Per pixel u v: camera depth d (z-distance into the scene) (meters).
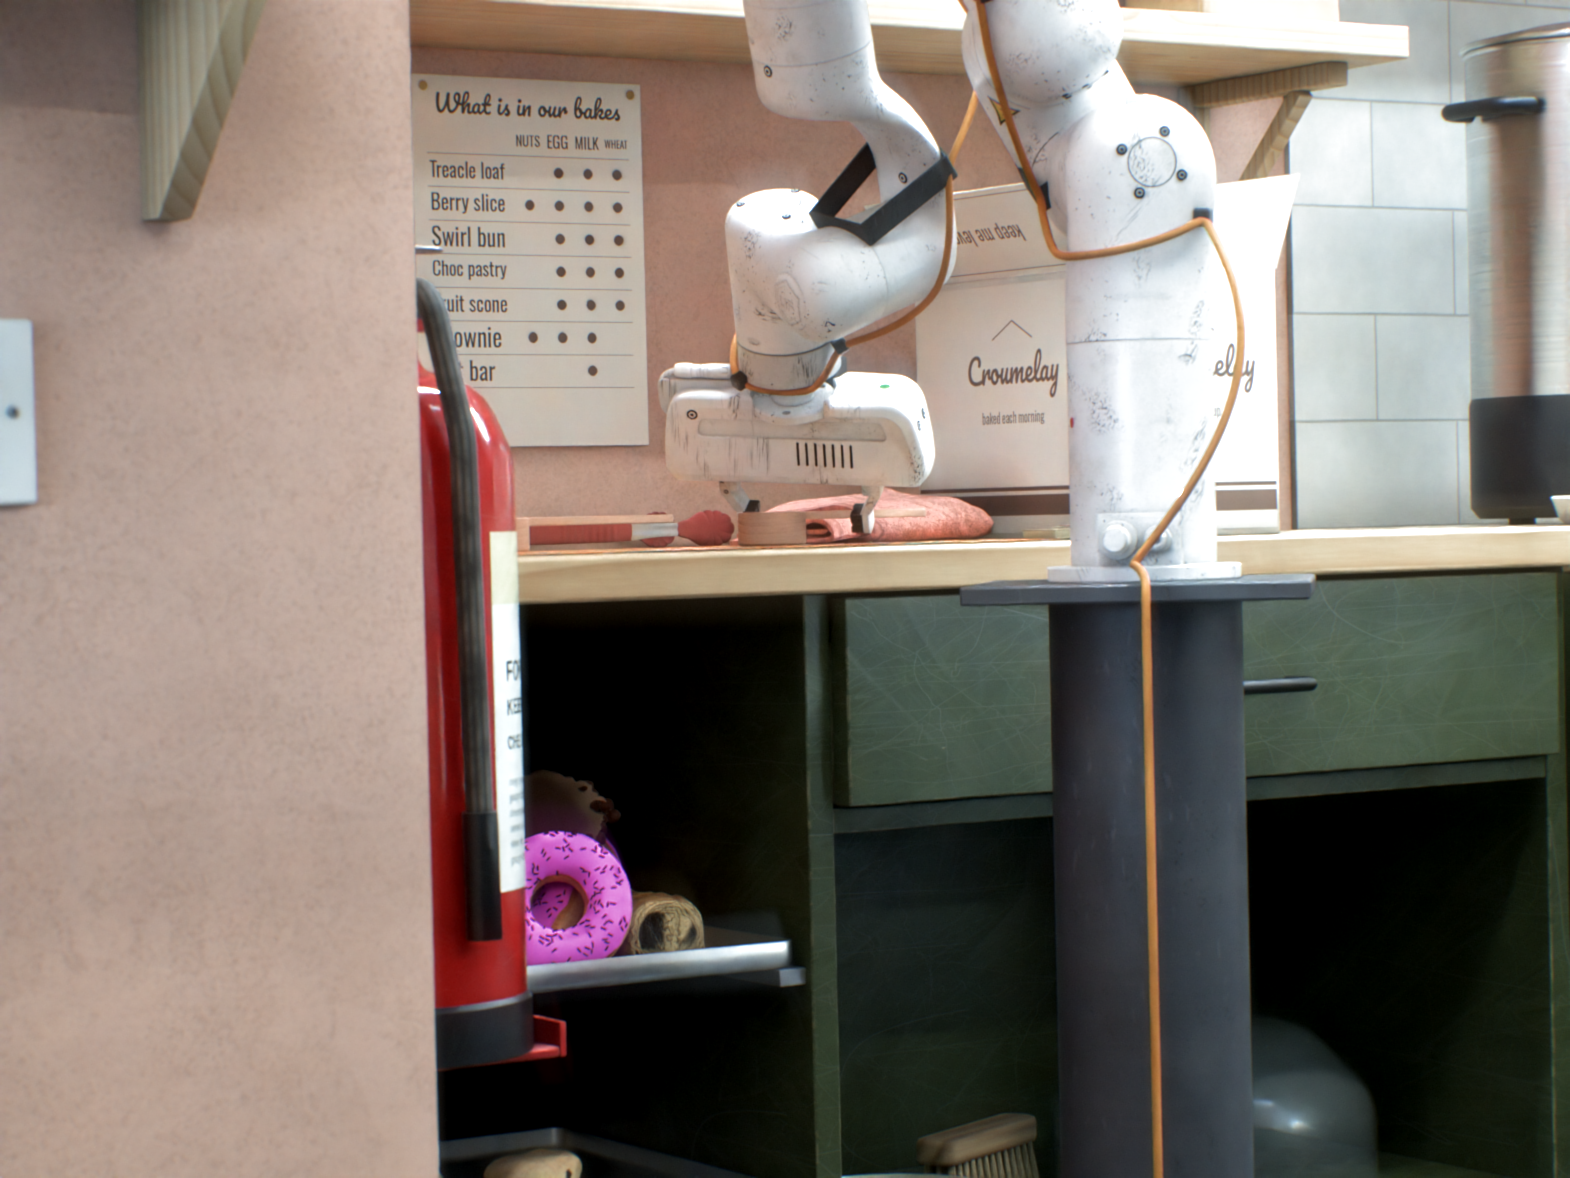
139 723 1.743
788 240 2.600
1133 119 2.345
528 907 2.568
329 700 1.795
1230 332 2.893
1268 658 2.830
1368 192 3.452
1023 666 2.706
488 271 2.959
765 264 2.613
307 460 1.788
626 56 3.016
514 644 2.064
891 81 3.174
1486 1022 3.082
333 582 1.796
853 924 3.141
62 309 1.721
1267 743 2.830
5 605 1.707
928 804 2.686
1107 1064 2.358
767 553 2.580
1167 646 2.342
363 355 1.804
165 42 1.710
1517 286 3.272
